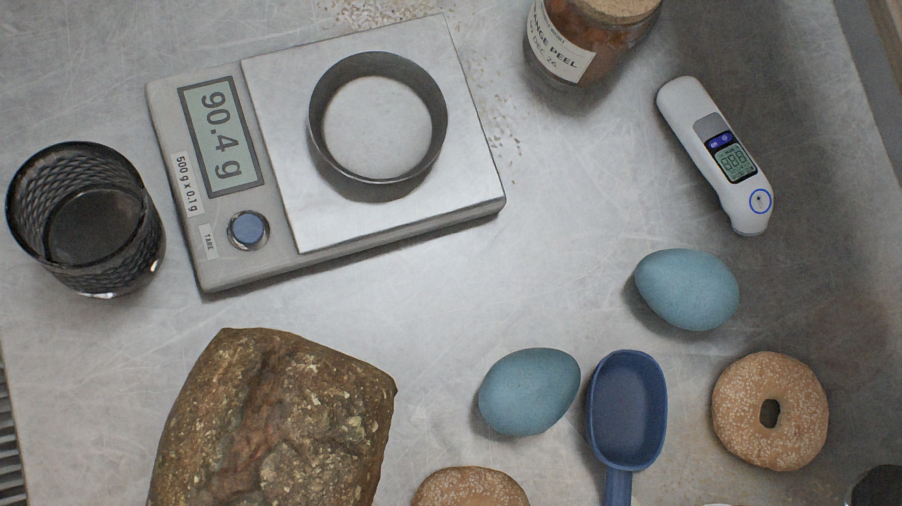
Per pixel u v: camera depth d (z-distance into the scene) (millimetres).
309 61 759
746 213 786
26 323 720
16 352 715
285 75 753
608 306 789
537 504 745
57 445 704
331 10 812
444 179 753
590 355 778
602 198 810
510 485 724
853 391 804
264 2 805
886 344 817
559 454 756
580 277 791
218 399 654
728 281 751
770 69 861
